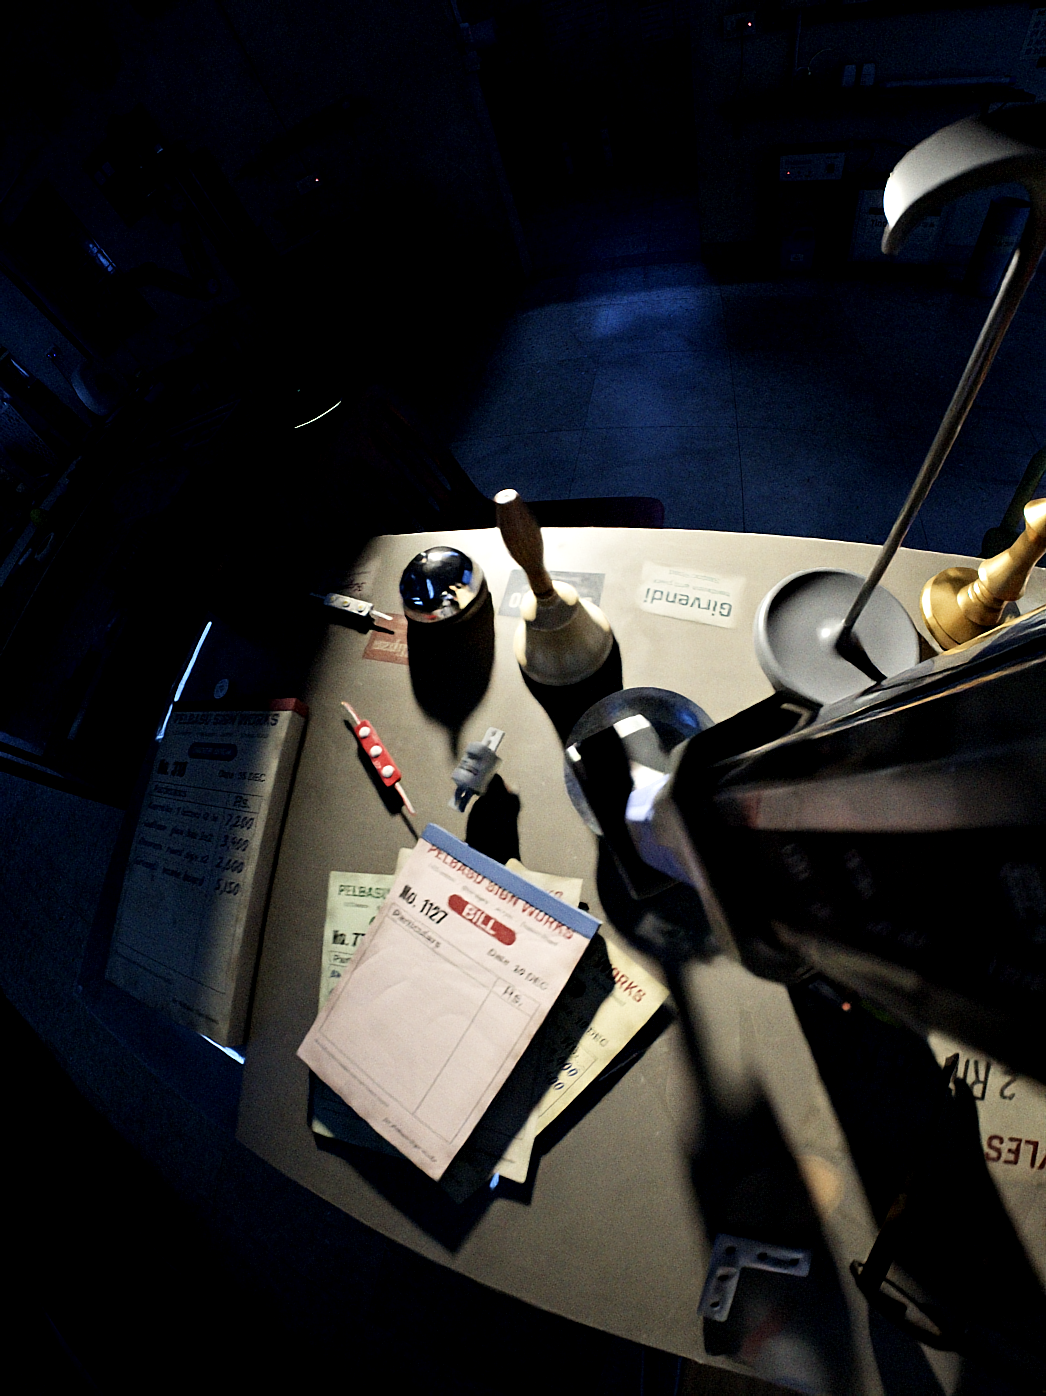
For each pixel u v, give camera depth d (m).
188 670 0.552
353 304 2.791
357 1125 0.288
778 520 1.323
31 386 6.058
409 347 2.540
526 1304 0.731
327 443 0.732
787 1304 0.169
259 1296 0.857
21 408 4.111
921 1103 0.194
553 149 3.562
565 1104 0.260
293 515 0.681
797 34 1.006
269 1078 0.325
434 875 0.335
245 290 1.647
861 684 0.296
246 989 0.351
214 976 0.348
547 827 0.343
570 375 1.919
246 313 2.967
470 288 2.620
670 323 1.901
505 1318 0.725
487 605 0.437
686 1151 0.230
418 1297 0.788
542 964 0.289
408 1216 0.254
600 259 2.415
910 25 0.857
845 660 0.307
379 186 2.038
